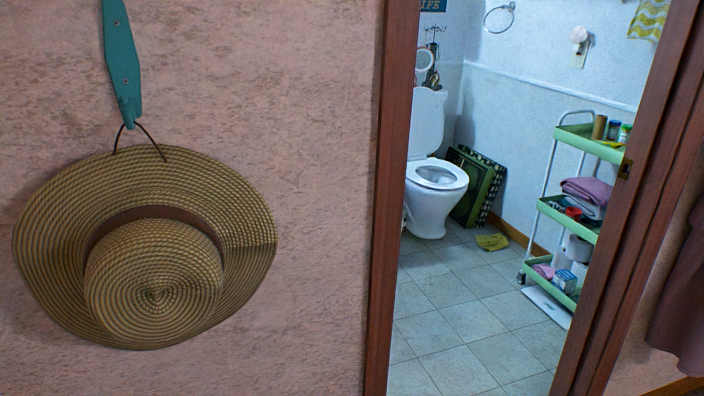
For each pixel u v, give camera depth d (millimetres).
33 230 579
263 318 812
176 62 585
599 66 1954
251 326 810
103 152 598
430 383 1662
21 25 510
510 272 2328
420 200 2468
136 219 585
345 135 718
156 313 602
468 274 2302
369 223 809
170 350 768
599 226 1866
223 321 783
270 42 617
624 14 1814
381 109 709
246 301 769
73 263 620
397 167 769
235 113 640
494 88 2625
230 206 669
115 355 734
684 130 1021
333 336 894
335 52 655
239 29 595
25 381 695
